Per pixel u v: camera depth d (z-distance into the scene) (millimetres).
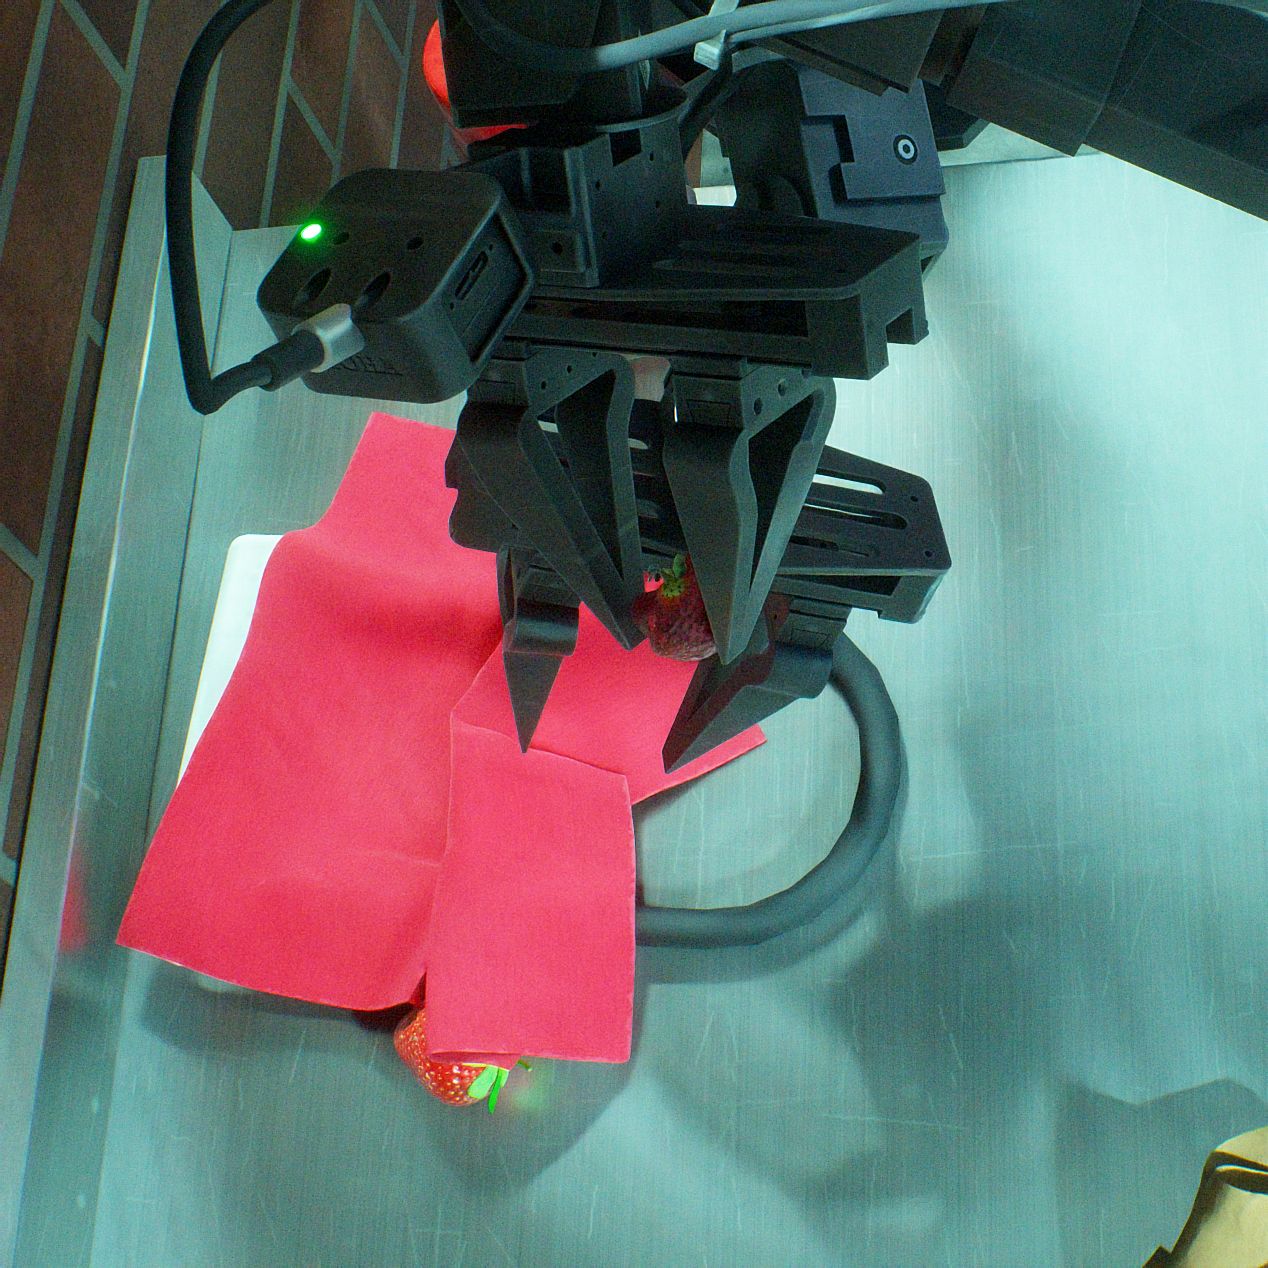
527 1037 907
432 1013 905
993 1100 903
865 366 611
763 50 683
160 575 1037
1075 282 1061
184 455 1070
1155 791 950
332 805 994
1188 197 1072
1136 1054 903
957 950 932
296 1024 956
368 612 1014
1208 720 960
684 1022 934
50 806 949
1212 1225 825
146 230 1073
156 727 1021
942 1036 917
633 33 622
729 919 934
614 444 690
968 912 938
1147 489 1010
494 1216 910
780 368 644
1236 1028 902
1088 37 609
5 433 962
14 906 937
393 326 544
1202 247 1059
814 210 699
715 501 637
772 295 604
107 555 998
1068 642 984
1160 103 610
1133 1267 868
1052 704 973
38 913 928
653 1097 922
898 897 945
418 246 562
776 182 706
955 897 942
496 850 963
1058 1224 879
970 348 1053
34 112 1005
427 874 961
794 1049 923
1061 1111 898
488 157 596
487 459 663
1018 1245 877
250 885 961
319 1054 949
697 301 656
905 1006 925
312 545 1026
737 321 632
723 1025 932
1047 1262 873
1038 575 999
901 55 583
